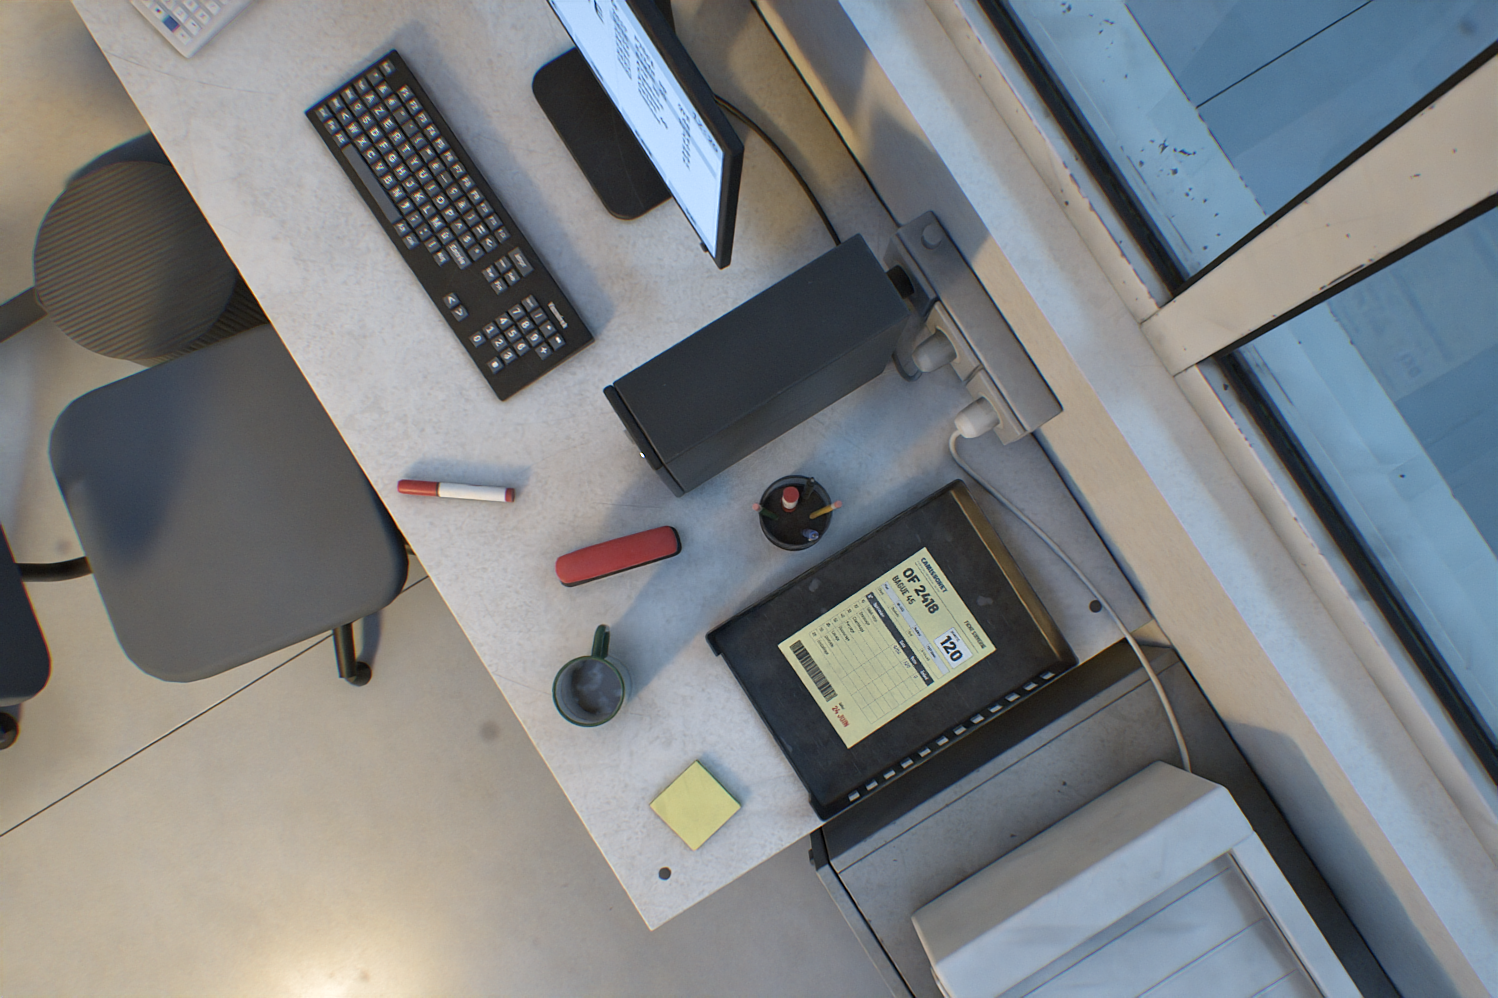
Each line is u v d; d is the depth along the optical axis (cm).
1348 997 116.8
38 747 212.2
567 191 142.0
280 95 142.6
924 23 116.4
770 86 142.6
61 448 162.6
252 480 162.4
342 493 162.3
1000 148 115.7
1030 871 126.7
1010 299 121.3
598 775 138.5
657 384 111.6
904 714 138.5
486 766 212.0
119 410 162.8
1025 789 138.4
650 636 139.3
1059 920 117.0
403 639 213.1
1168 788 126.1
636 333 141.1
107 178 182.4
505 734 212.3
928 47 116.2
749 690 138.5
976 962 116.8
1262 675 117.9
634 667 139.2
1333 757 113.1
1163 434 114.3
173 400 162.9
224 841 211.4
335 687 212.7
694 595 139.6
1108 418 115.4
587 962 210.3
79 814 211.6
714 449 120.0
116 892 210.9
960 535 139.5
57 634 213.2
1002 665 138.8
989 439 140.5
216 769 212.0
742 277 141.5
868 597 139.0
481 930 210.6
